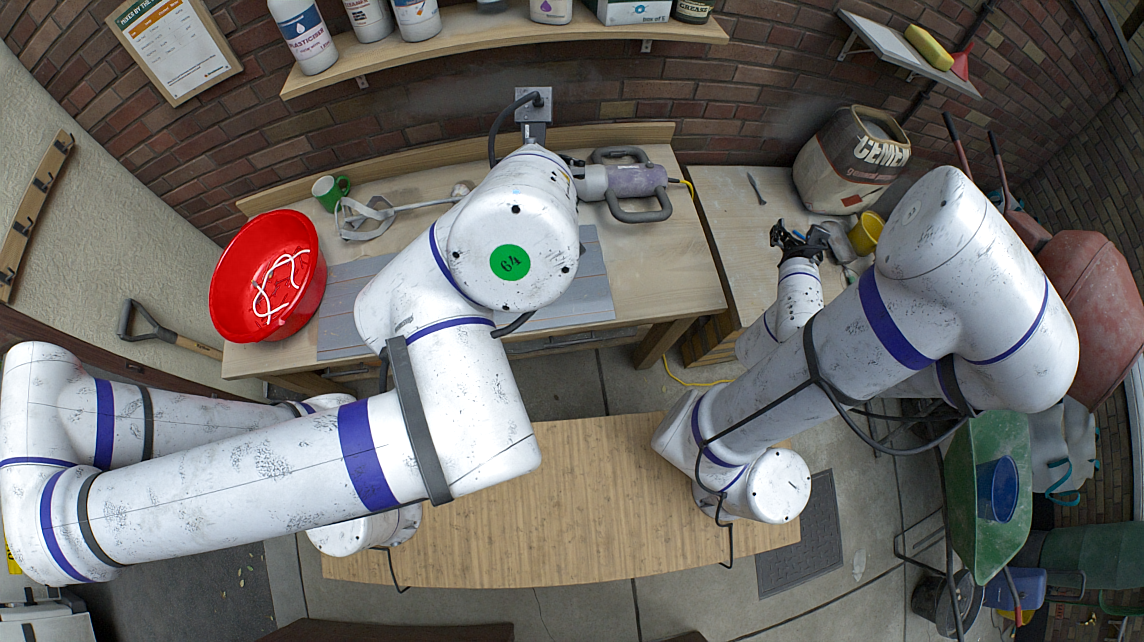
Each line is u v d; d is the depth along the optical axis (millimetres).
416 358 317
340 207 1039
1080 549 570
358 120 890
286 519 250
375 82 789
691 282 962
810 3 619
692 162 1256
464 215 257
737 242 1148
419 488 291
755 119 1050
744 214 1182
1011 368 200
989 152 1017
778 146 1175
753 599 1342
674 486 933
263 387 1354
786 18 680
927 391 372
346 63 581
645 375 1658
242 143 820
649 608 1358
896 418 444
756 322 789
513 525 910
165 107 593
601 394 1636
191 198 930
